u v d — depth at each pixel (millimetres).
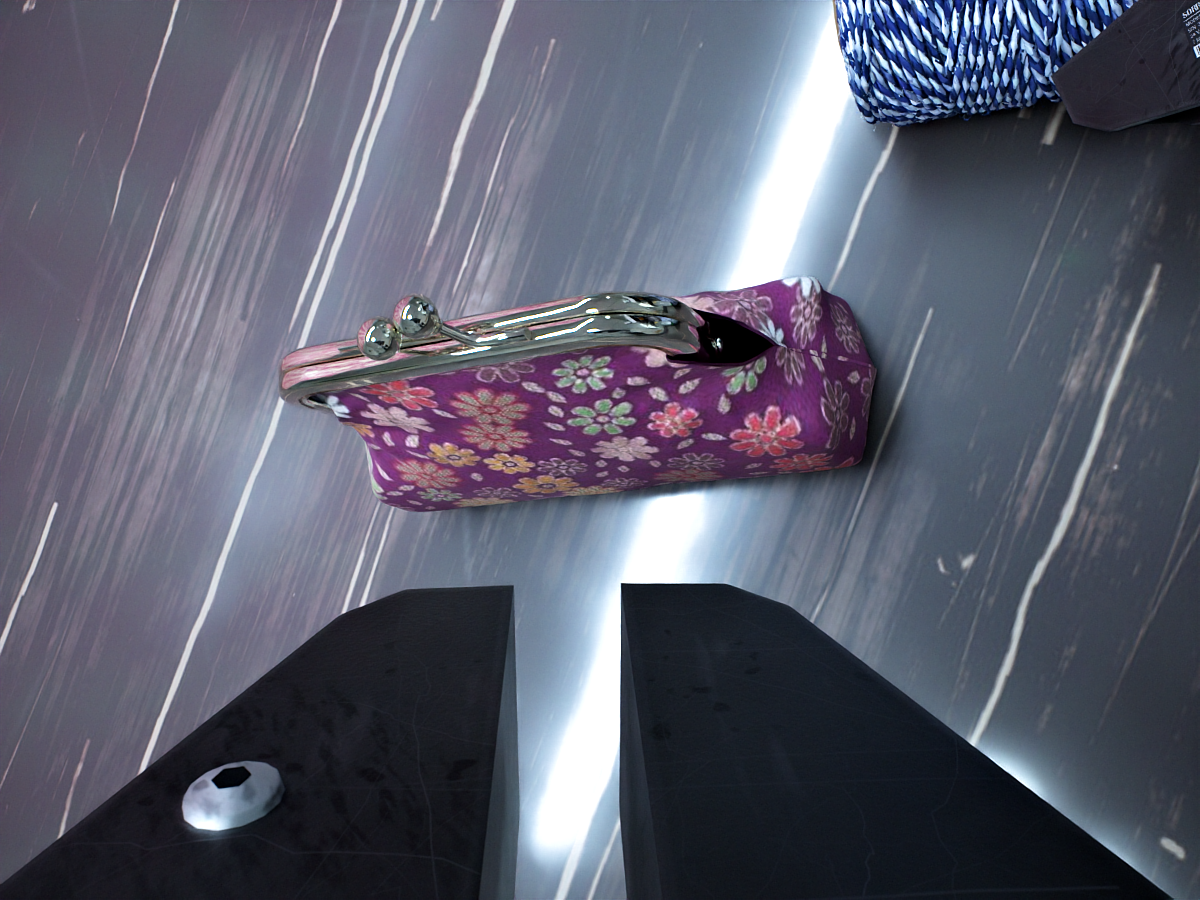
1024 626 212
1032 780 208
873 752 68
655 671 77
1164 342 208
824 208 240
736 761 66
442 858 57
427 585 271
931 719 72
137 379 323
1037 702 210
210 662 298
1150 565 204
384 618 86
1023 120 224
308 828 60
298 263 302
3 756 326
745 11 254
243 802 61
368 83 299
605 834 243
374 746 68
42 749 320
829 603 229
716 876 56
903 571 223
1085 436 212
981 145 227
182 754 67
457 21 289
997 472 218
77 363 334
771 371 191
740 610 88
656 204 257
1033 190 222
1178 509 204
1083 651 207
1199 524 202
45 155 352
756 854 58
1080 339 214
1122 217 214
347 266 295
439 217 284
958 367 223
